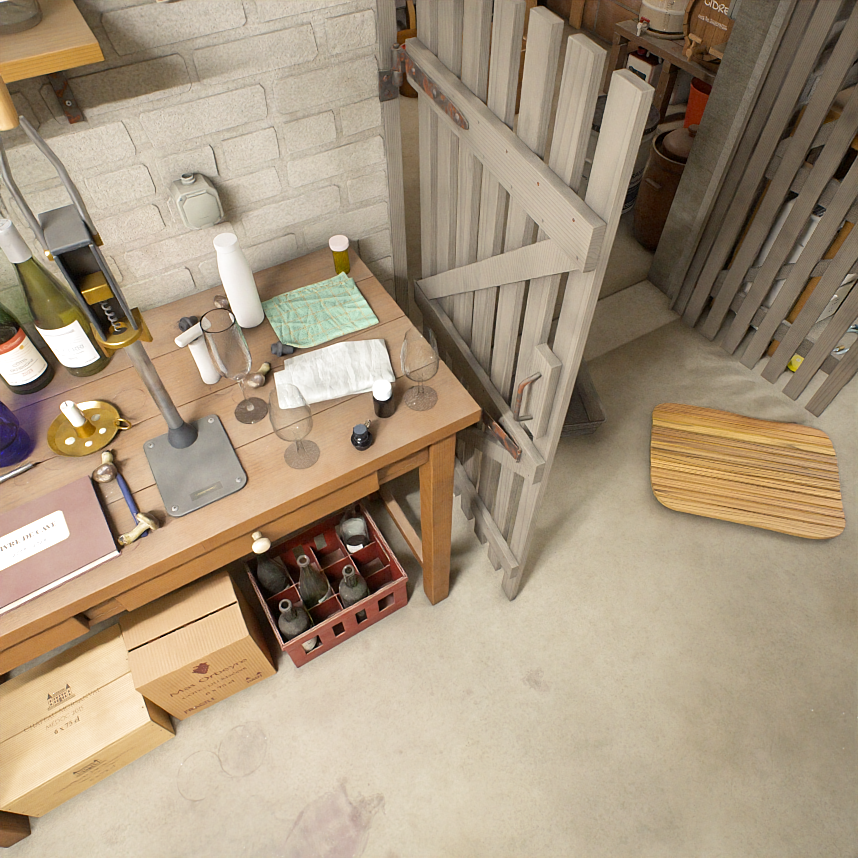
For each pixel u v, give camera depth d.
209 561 1.032
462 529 1.955
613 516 1.980
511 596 1.783
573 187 0.844
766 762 1.564
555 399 1.093
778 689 1.667
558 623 1.777
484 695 1.663
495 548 1.683
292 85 1.098
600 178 0.771
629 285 2.632
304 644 1.634
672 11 3.104
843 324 1.938
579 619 1.783
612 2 3.866
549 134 3.359
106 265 0.722
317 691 1.671
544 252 0.917
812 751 1.579
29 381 1.098
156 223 1.148
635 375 2.332
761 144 1.877
